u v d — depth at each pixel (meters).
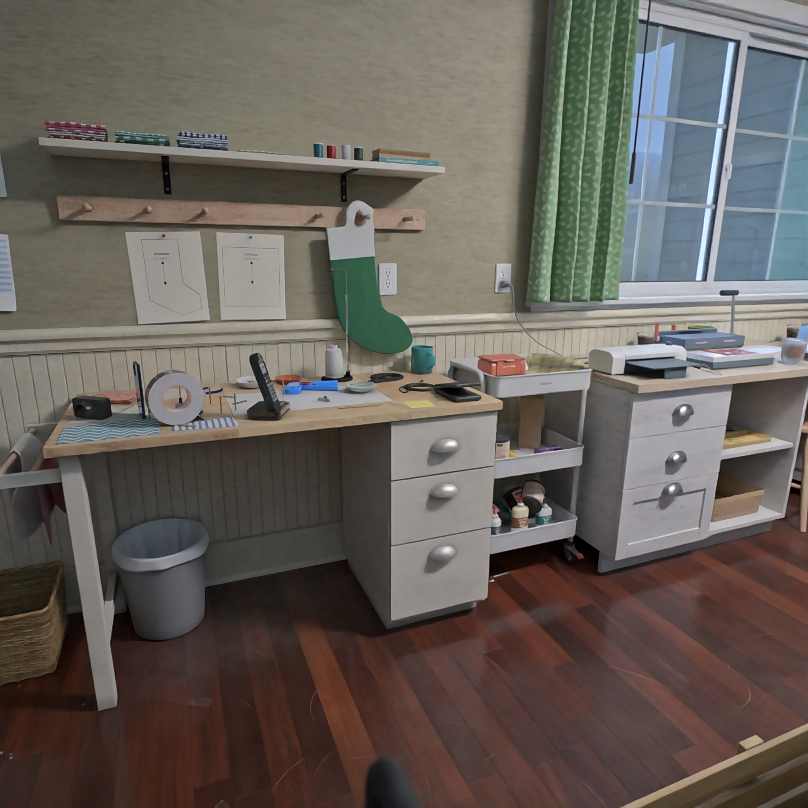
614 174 2.154
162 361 1.847
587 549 2.350
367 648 1.746
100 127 1.514
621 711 1.512
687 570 2.198
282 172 1.846
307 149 1.858
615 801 1.261
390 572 1.722
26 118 1.563
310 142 1.857
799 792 0.944
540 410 2.225
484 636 1.806
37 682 1.597
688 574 2.170
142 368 1.831
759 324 2.879
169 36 1.641
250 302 1.906
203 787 1.287
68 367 1.748
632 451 1.993
